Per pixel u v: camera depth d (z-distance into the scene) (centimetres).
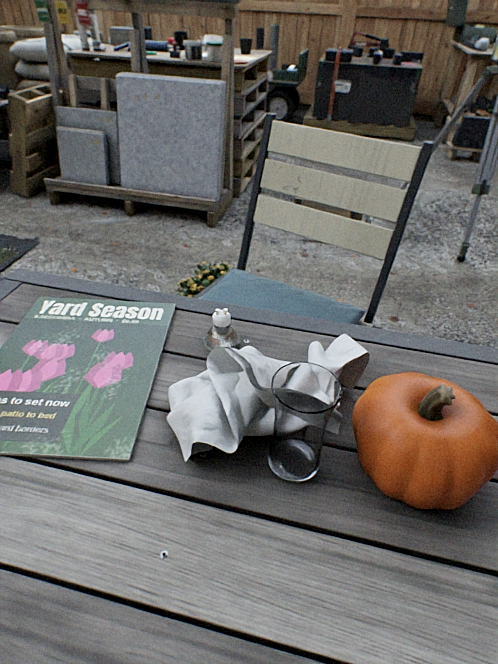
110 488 39.4
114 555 34.8
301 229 112.0
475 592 33.6
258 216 117.2
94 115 247.8
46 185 262.2
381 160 97.8
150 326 57.3
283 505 38.6
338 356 48.2
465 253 227.1
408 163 95.2
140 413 45.6
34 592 32.4
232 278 114.9
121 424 44.4
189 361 53.1
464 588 33.8
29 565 34.0
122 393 47.8
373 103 407.2
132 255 222.0
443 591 33.6
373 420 37.5
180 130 233.1
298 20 469.1
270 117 107.8
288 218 113.0
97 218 255.6
